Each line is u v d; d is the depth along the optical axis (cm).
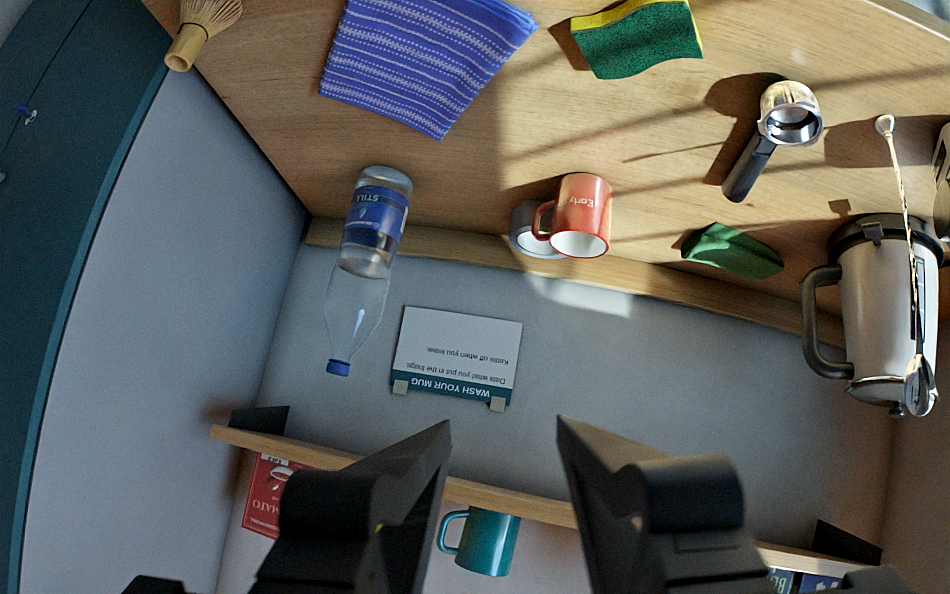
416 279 85.3
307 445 71.2
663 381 72.5
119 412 56.0
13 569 42.6
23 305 45.8
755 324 69.0
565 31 33.9
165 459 66.9
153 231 54.3
